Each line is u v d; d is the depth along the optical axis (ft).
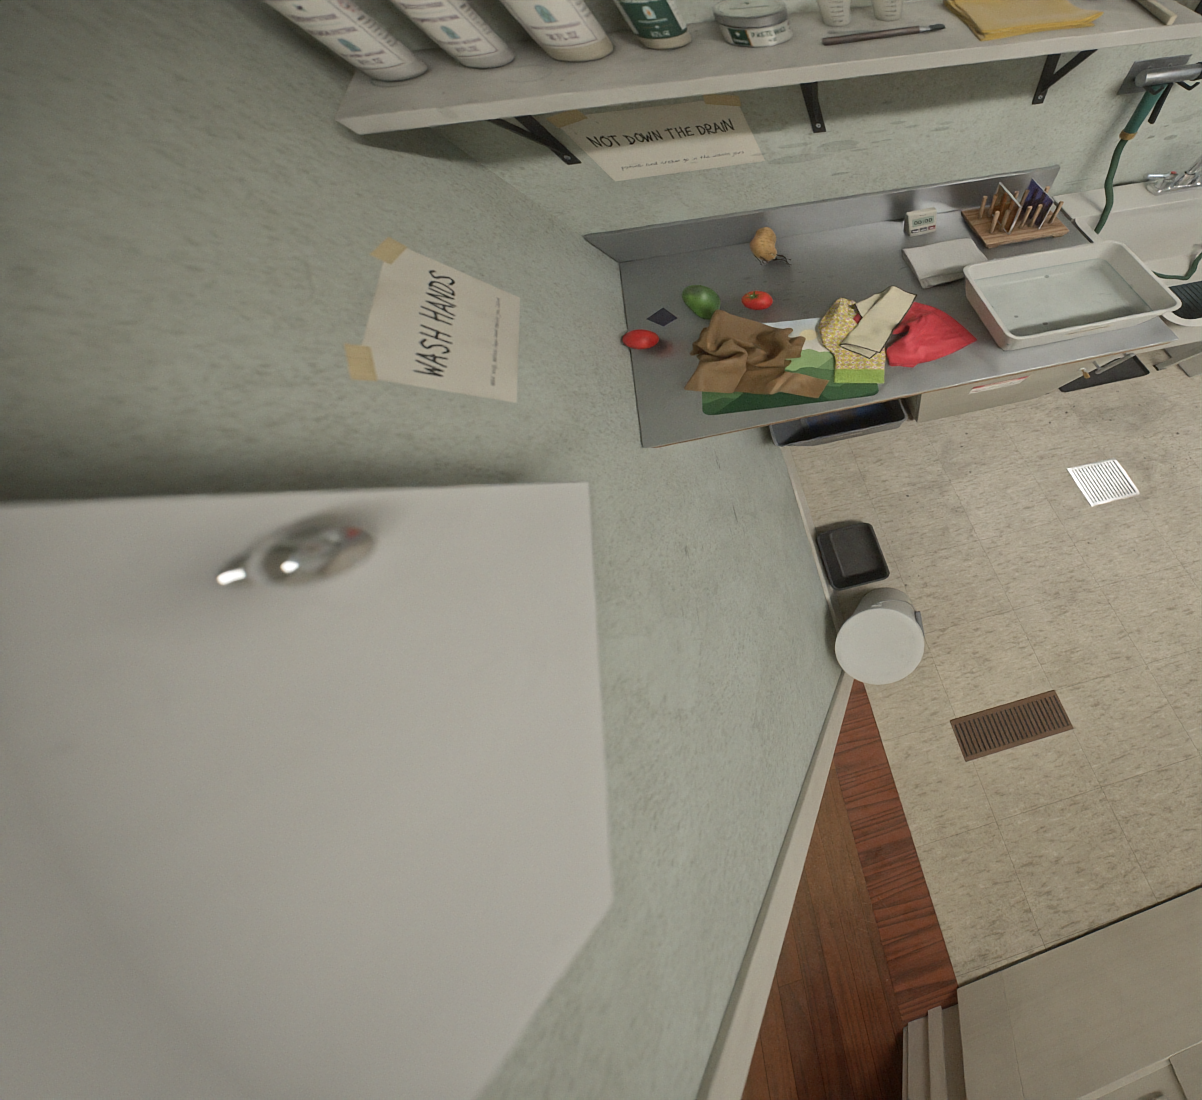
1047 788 3.533
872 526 4.308
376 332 1.218
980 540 4.519
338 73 1.466
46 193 0.779
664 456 2.397
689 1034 1.208
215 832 0.431
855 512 4.669
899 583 4.312
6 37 0.813
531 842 0.676
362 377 1.134
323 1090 0.427
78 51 0.896
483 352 1.536
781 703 2.450
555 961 0.641
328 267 1.174
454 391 1.366
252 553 0.526
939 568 4.382
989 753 3.634
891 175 2.666
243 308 0.969
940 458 4.979
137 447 0.755
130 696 0.420
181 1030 0.377
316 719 0.524
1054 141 2.688
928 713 3.784
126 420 0.756
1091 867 3.303
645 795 1.396
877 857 3.324
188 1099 0.368
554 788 0.740
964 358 2.478
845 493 4.774
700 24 1.595
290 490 0.915
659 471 2.285
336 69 1.465
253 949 0.424
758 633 2.544
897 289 2.668
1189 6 1.983
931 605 4.212
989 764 3.609
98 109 0.887
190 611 0.472
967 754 3.638
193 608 0.475
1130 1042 2.520
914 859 3.318
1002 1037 2.677
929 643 4.051
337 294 1.166
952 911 3.189
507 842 0.648
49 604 0.402
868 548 4.470
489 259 1.766
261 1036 0.409
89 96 0.883
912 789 3.531
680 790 1.534
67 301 0.751
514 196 2.113
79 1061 0.337
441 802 0.598
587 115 1.863
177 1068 0.369
